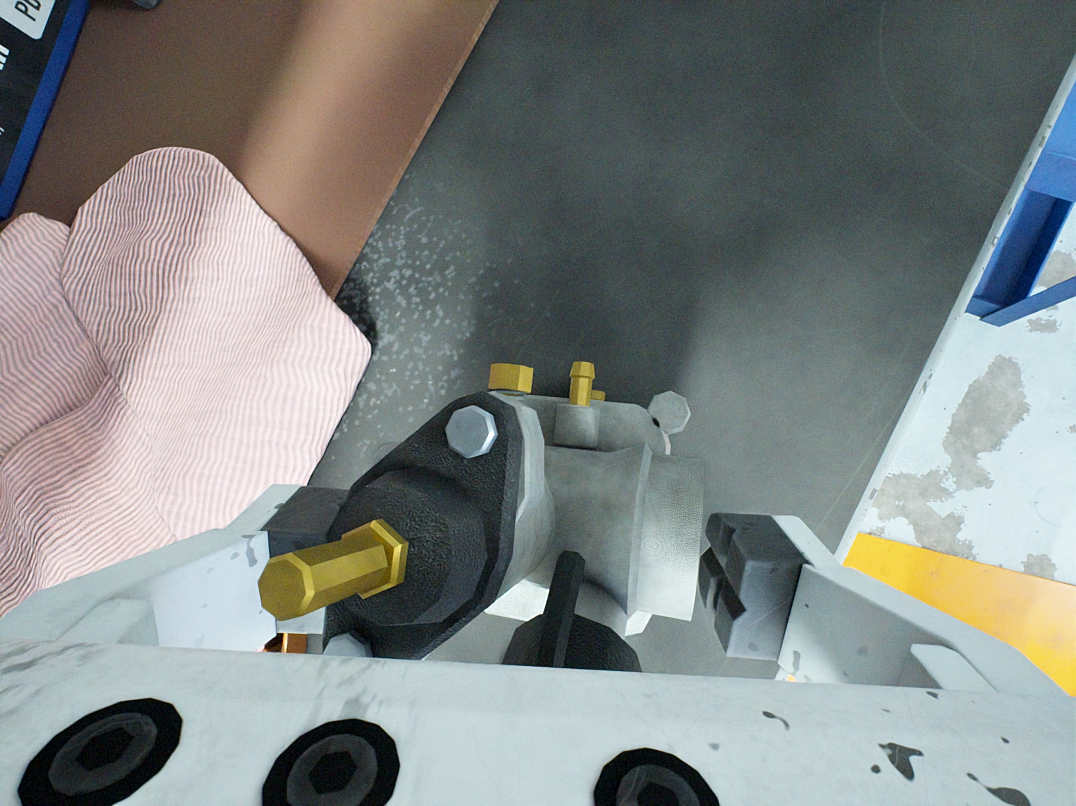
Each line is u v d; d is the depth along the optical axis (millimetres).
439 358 188
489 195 190
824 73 168
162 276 211
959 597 906
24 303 223
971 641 63
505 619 172
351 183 200
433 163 197
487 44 198
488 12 196
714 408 164
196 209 213
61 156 238
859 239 160
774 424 160
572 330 178
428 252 194
